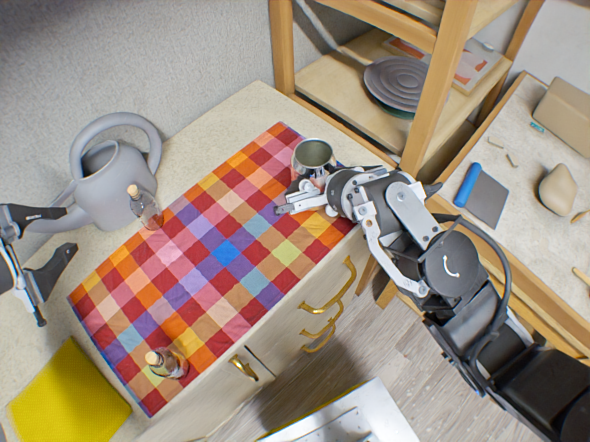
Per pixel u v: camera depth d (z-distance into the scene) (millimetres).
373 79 736
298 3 699
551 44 809
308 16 753
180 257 549
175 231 572
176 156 652
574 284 571
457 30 394
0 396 428
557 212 622
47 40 376
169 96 628
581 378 198
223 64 676
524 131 774
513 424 1077
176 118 679
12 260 293
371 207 324
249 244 558
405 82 733
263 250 553
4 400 426
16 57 360
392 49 875
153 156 581
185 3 507
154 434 546
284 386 1217
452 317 313
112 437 407
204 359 471
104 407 422
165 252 554
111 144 515
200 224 578
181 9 511
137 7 447
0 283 275
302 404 1182
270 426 1142
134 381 451
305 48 830
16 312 497
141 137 639
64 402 421
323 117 784
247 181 618
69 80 441
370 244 313
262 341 626
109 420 413
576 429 177
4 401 425
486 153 735
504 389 270
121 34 460
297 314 698
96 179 485
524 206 664
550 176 631
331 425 734
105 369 459
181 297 517
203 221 580
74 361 449
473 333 310
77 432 400
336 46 917
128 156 520
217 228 573
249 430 1134
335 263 656
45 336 479
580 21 727
